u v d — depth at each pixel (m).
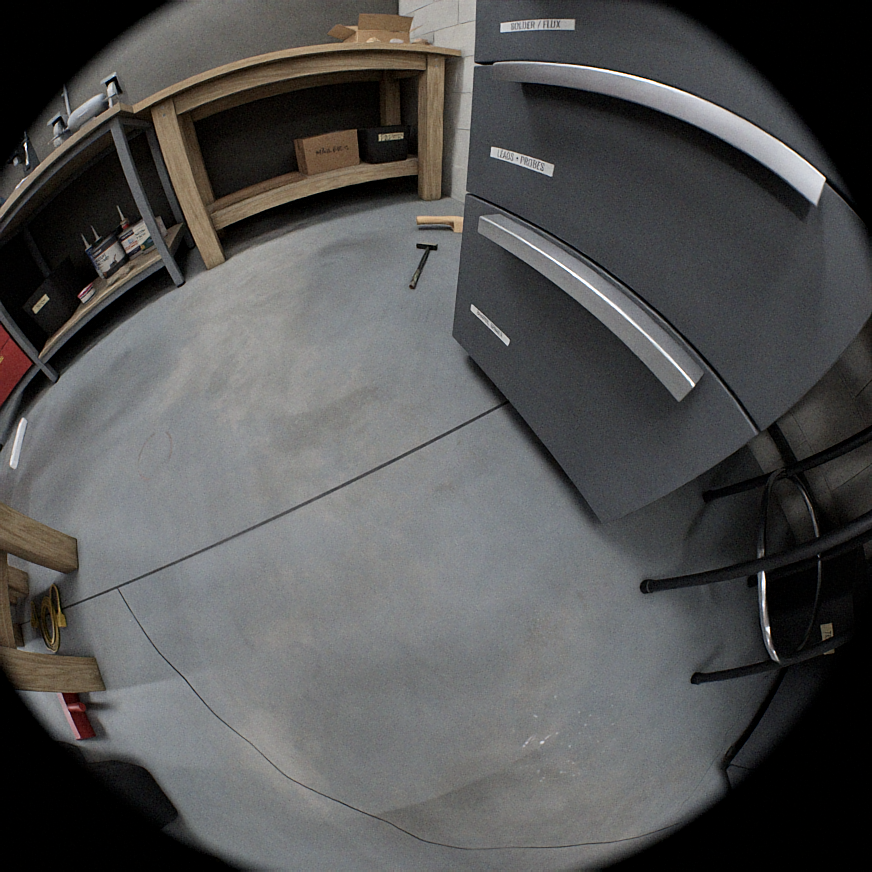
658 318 0.200
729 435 0.164
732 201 0.082
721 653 0.252
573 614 0.373
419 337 0.689
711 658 0.255
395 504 0.484
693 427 0.203
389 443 0.544
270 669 0.320
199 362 0.669
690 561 0.387
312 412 0.579
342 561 0.431
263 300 0.800
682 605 0.342
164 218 0.966
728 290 0.124
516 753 0.240
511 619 0.378
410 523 0.467
